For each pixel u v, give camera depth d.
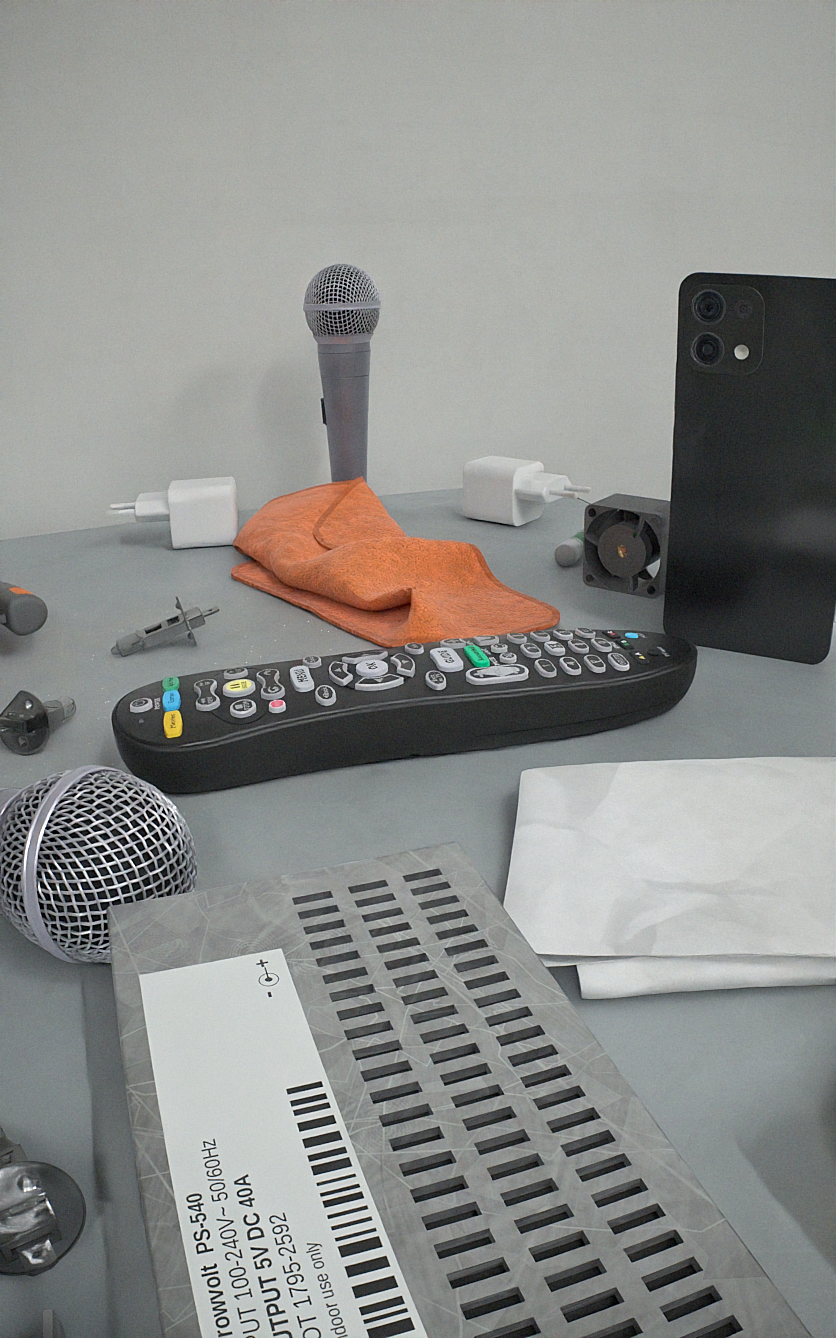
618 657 0.355
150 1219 0.136
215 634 0.463
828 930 0.224
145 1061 0.169
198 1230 0.134
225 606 0.500
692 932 0.229
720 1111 0.191
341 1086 0.163
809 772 0.288
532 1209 0.137
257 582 0.527
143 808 0.233
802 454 0.384
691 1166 0.178
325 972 0.193
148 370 0.660
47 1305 0.149
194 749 0.310
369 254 0.681
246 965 0.194
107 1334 0.144
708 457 0.404
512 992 0.187
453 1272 0.127
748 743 0.346
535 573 0.538
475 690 0.335
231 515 0.595
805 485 0.387
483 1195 0.141
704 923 0.232
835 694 0.381
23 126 0.577
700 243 0.757
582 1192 0.140
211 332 0.665
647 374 0.782
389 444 0.735
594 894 0.250
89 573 0.563
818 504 0.387
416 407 0.731
